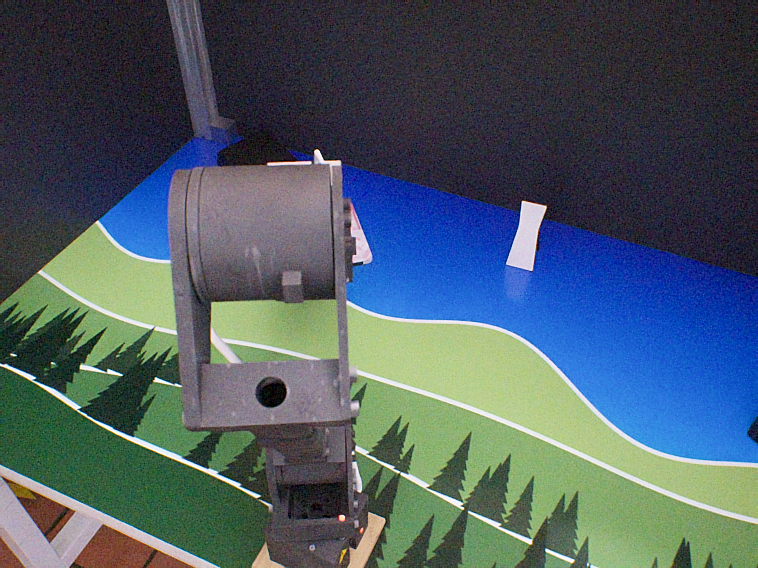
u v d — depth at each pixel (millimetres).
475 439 919
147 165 1295
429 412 948
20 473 875
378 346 1027
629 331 1055
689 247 1157
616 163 1111
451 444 913
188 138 1385
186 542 816
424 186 1298
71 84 1072
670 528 837
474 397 966
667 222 1143
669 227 1148
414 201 1266
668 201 1118
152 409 944
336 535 731
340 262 342
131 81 1190
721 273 1146
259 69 1275
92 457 892
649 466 895
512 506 854
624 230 1186
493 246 1184
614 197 1153
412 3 1073
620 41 986
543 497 863
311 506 758
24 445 903
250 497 857
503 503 856
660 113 1030
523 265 1142
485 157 1203
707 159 1047
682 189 1095
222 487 866
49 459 889
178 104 1325
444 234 1204
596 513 849
